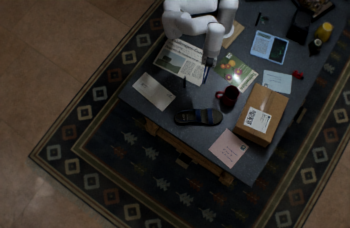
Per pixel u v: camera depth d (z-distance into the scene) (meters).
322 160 2.658
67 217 2.507
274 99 1.857
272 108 1.841
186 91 1.981
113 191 2.567
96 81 2.829
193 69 2.013
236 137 1.903
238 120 1.819
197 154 2.530
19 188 2.562
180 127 1.917
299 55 2.062
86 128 2.709
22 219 2.492
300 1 2.143
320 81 2.860
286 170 2.632
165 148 2.672
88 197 2.550
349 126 2.744
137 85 1.985
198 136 1.904
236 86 1.992
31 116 2.737
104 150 2.659
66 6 3.052
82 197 2.549
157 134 2.605
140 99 1.963
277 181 2.606
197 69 2.014
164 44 2.059
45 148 2.655
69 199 2.546
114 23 3.000
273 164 2.645
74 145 2.667
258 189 2.587
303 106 2.790
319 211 2.544
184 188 2.583
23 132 2.696
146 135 2.700
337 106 2.795
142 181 2.594
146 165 2.630
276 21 2.131
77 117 2.735
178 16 1.690
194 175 2.613
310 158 2.662
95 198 2.549
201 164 2.536
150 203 2.546
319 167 2.641
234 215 2.528
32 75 2.845
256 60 2.046
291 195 2.575
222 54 2.054
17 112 2.745
